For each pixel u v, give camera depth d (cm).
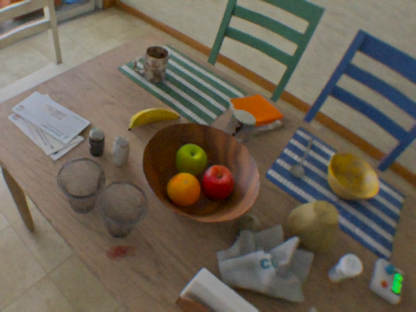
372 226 68.0
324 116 197.2
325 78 186.1
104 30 270.9
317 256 63.4
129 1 289.8
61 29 269.5
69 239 65.4
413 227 67.4
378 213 70.6
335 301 56.1
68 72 105.9
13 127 87.2
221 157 78.3
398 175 170.5
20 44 250.7
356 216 70.2
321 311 54.9
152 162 74.9
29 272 128.4
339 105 186.4
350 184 76.2
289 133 90.1
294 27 186.8
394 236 66.0
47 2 135.0
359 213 70.8
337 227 59.8
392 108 159.9
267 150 85.1
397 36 141.8
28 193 72.9
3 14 124.1
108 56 113.5
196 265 62.3
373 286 56.0
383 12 142.4
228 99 99.4
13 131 86.2
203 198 73.1
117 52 115.6
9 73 223.4
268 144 86.7
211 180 69.5
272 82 218.1
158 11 269.0
